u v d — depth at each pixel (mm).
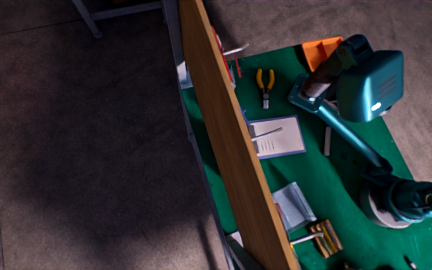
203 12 299
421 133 1661
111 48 1631
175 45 582
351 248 680
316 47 854
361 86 284
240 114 266
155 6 1563
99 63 1593
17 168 1370
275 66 822
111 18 1696
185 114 1046
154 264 1298
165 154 1466
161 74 1611
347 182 731
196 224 1372
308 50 848
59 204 1338
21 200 1326
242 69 807
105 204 1358
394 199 626
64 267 1257
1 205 1311
